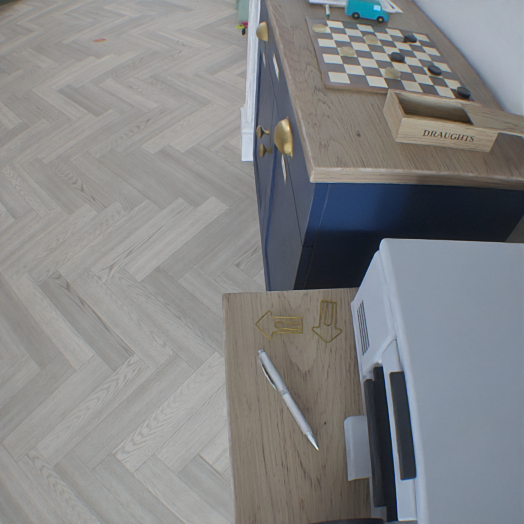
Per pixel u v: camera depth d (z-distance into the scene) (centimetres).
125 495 105.1
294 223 77.5
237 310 55.3
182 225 158.0
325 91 64.8
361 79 66.6
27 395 119.0
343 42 74.5
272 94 98.9
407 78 68.4
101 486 105.9
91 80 214.3
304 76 67.1
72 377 123.8
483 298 40.2
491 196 62.0
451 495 29.4
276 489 43.0
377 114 62.2
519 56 61.8
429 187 60.0
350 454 41.9
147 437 115.4
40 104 202.6
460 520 28.1
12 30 268.5
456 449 31.7
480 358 36.5
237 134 187.8
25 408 116.5
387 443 40.6
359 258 74.5
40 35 256.3
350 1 80.3
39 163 176.0
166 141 184.0
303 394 49.4
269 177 113.4
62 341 130.3
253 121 162.0
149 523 101.1
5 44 253.4
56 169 173.7
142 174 172.2
